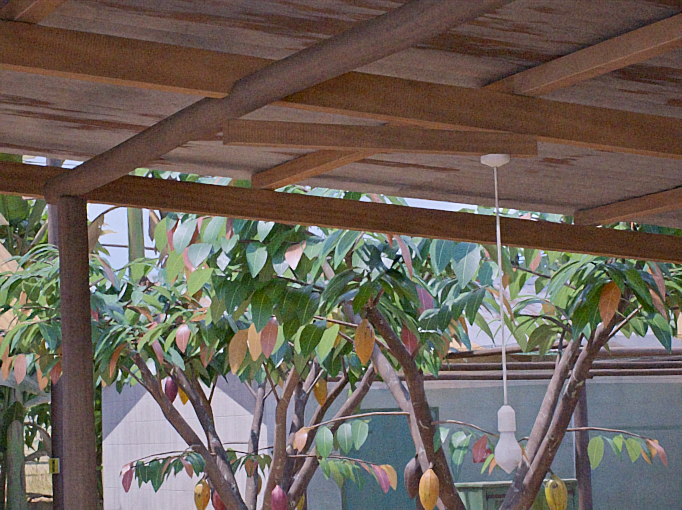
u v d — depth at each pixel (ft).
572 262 22.220
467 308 21.959
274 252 22.373
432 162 16.783
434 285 30.752
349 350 29.829
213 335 28.532
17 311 33.320
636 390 55.651
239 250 22.949
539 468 24.294
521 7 11.473
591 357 23.948
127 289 34.792
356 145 12.245
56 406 47.936
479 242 18.535
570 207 19.182
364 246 22.084
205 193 17.167
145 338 28.880
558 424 24.105
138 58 11.816
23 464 74.000
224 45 12.663
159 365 29.820
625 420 55.351
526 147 12.852
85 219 15.604
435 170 17.112
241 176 17.821
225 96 12.125
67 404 15.363
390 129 12.376
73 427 15.305
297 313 22.592
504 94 13.047
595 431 49.598
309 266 23.416
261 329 22.507
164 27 12.247
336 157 15.910
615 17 11.729
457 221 18.368
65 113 15.007
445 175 17.419
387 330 23.378
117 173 14.458
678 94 13.806
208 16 11.885
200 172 17.640
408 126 14.682
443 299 30.209
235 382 52.143
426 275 32.264
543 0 11.271
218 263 21.944
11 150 16.805
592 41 12.288
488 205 19.078
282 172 16.992
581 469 33.914
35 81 13.876
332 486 45.882
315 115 14.879
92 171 14.790
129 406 60.645
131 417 60.444
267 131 11.960
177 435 56.429
